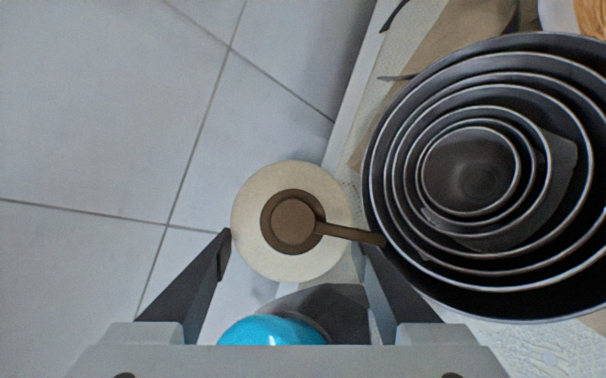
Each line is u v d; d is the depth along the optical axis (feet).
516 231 1.007
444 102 0.972
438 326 0.387
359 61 1.516
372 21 1.522
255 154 1.503
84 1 0.925
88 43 0.954
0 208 0.902
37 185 0.948
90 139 1.016
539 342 0.979
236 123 1.389
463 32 1.280
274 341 0.840
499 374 0.301
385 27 1.447
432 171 1.078
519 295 0.911
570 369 0.933
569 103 0.839
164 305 0.430
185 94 1.198
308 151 1.759
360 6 1.779
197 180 1.321
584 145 0.786
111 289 1.175
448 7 1.327
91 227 1.079
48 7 0.873
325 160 1.510
